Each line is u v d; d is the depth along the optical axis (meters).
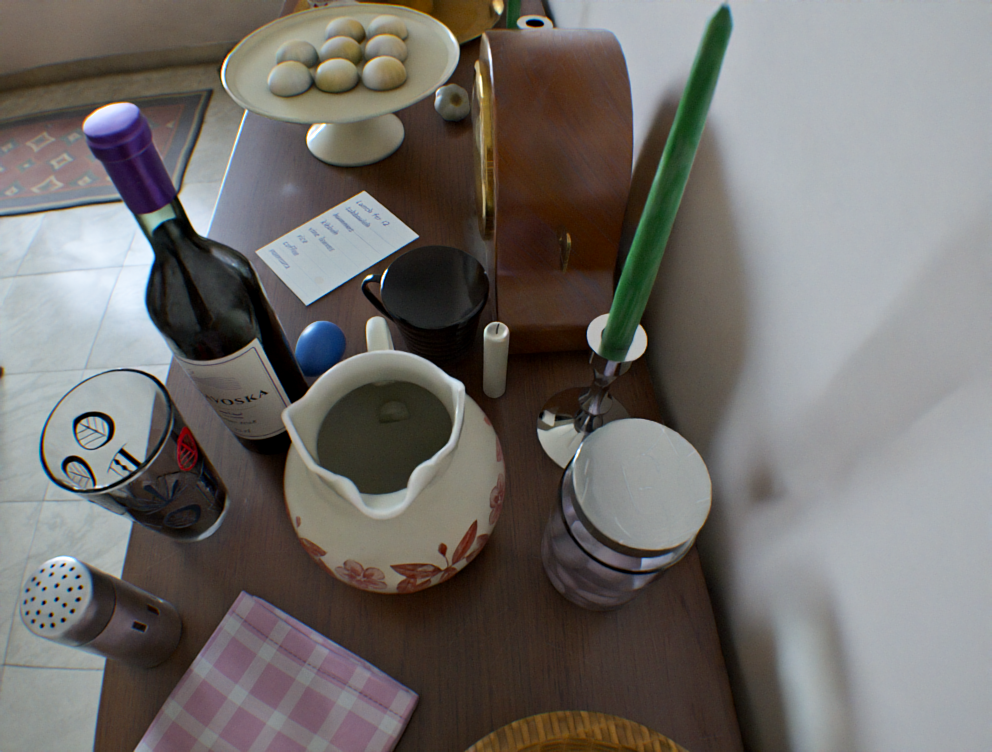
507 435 0.506
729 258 0.410
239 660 0.384
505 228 0.468
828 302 0.299
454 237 0.641
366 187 0.685
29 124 2.205
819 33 0.282
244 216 0.653
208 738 0.355
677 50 0.468
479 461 0.352
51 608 0.295
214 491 0.424
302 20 0.706
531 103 0.425
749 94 0.362
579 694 0.394
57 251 1.792
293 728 0.362
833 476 0.302
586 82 0.428
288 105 0.595
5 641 1.132
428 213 0.662
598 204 0.458
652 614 0.426
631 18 0.574
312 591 0.428
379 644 0.409
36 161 2.058
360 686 0.379
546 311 0.510
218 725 0.360
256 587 0.428
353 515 0.320
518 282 0.506
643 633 0.418
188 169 2.029
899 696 0.247
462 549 0.349
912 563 0.243
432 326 0.468
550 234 0.476
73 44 2.284
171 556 0.438
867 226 0.264
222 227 0.642
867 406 0.273
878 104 0.246
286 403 0.443
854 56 0.258
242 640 0.392
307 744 0.357
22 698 1.071
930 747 0.223
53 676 1.104
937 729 0.220
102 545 1.271
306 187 0.683
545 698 0.393
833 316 0.296
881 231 0.254
